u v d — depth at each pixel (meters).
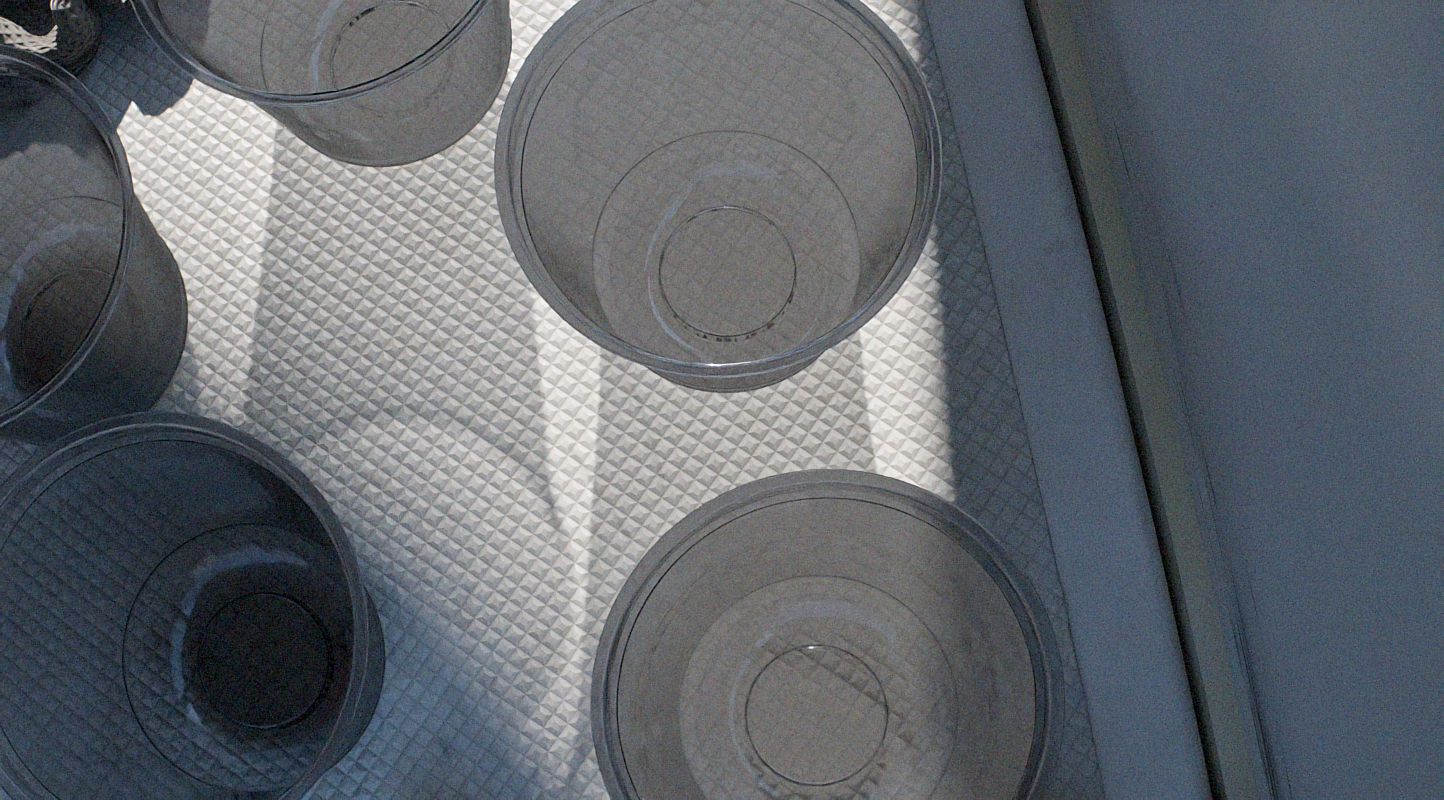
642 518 0.479
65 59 0.504
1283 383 0.381
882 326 0.488
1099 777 0.461
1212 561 0.466
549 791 0.465
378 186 0.502
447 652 0.473
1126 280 0.489
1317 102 0.327
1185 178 0.426
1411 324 0.303
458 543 0.480
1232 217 0.395
